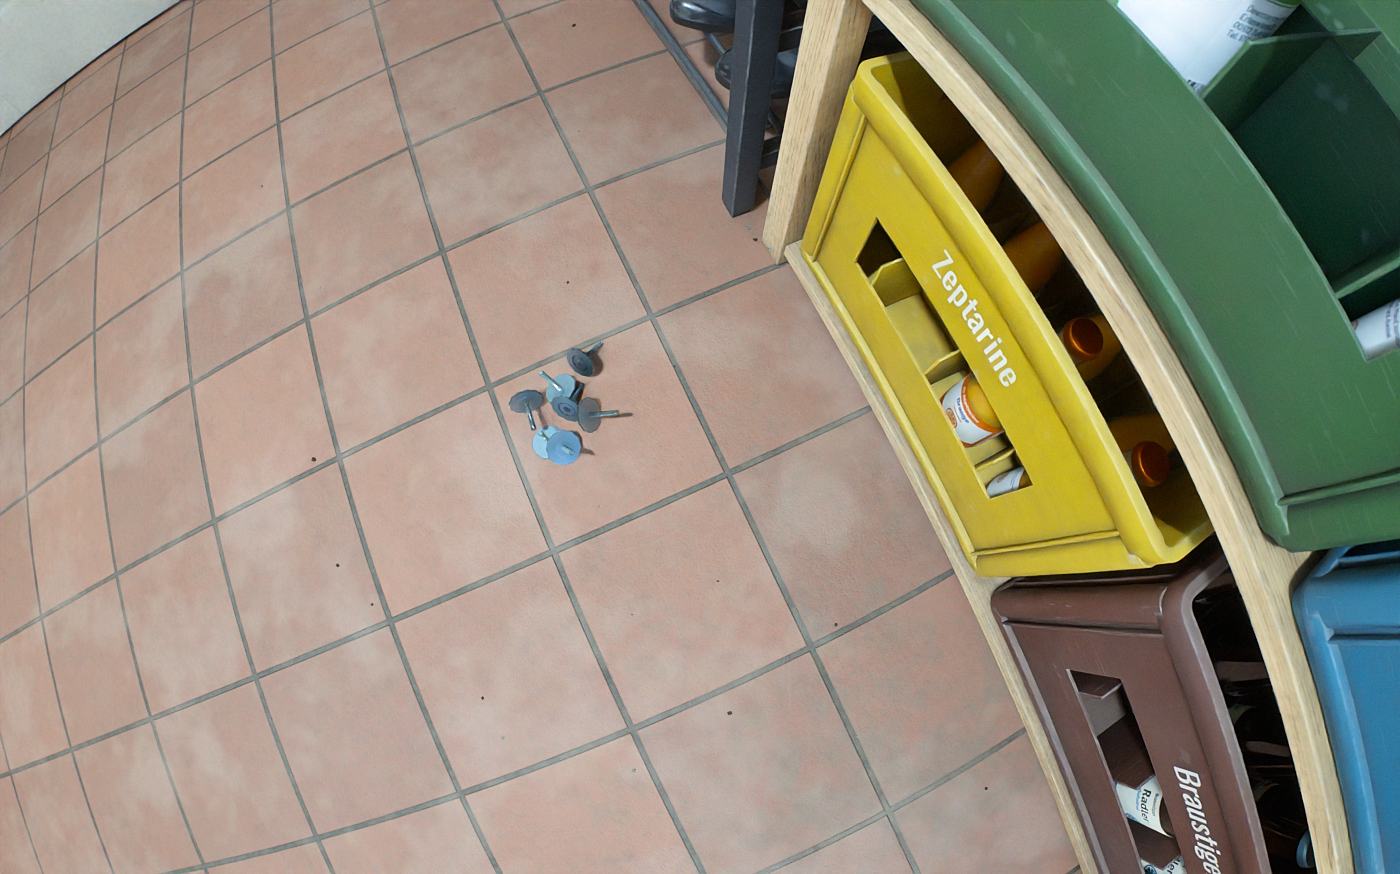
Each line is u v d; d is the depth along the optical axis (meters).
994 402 0.416
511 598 0.595
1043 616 0.442
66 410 0.654
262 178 0.739
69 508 0.617
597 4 0.808
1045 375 0.338
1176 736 0.316
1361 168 0.164
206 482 0.626
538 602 0.594
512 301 0.677
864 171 0.445
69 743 0.535
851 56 0.388
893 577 0.597
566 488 0.623
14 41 0.689
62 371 0.670
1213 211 0.189
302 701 0.565
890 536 0.607
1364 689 0.167
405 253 0.697
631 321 0.669
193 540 0.608
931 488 0.574
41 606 0.581
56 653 0.566
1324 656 0.185
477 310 0.675
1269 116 0.199
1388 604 0.149
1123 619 0.340
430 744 0.557
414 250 0.698
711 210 0.705
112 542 0.606
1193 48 0.174
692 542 0.608
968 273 0.381
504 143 0.737
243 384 0.657
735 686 0.572
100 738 0.540
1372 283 0.180
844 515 0.614
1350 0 0.165
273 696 0.565
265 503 0.620
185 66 0.826
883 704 0.565
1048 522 0.403
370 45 0.803
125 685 0.560
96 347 0.678
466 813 0.539
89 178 0.768
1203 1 0.155
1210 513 0.238
